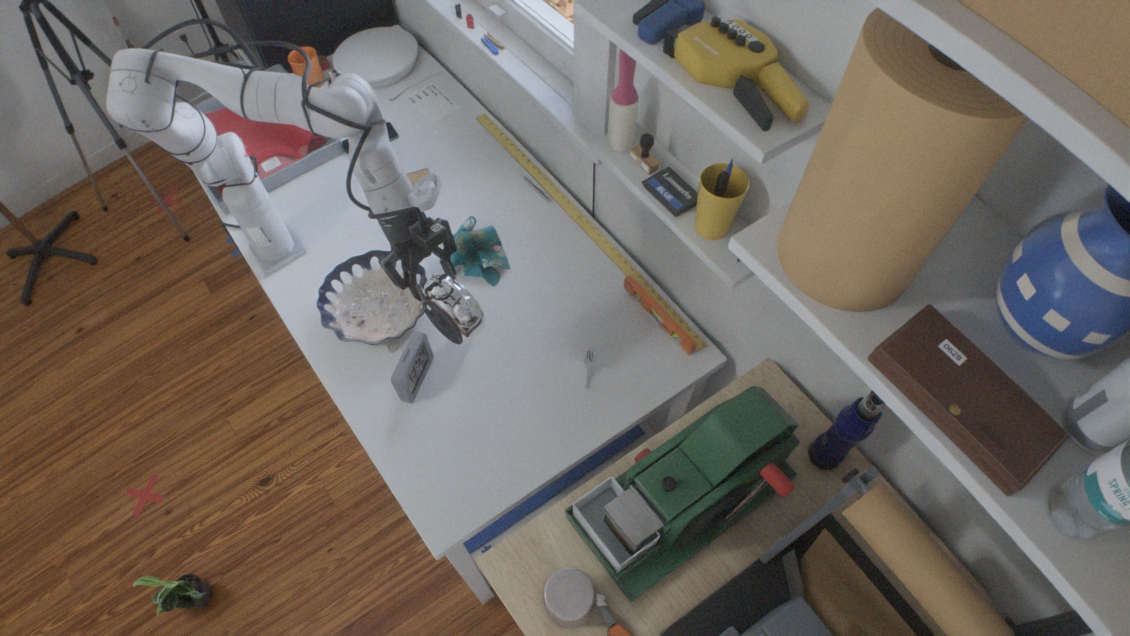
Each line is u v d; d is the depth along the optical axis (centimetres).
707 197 102.8
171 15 244.7
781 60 86.2
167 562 203.5
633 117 113.9
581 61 123.5
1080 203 62.5
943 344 62.2
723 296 133.0
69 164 264.9
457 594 198.0
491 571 112.2
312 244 156.4
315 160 164.5
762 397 100.6
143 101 84.5
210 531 207.4
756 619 106.5
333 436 219.7
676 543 109.3
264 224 142.1
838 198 56.2
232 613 196.9
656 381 139.6
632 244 152.9
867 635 89.7
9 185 253.4
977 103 43.9
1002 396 59.9
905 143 47.6
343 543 205.0
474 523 128.0
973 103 43.9
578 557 112.8
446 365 142.2
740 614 106.9
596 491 110.5
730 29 82.4
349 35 184.4
